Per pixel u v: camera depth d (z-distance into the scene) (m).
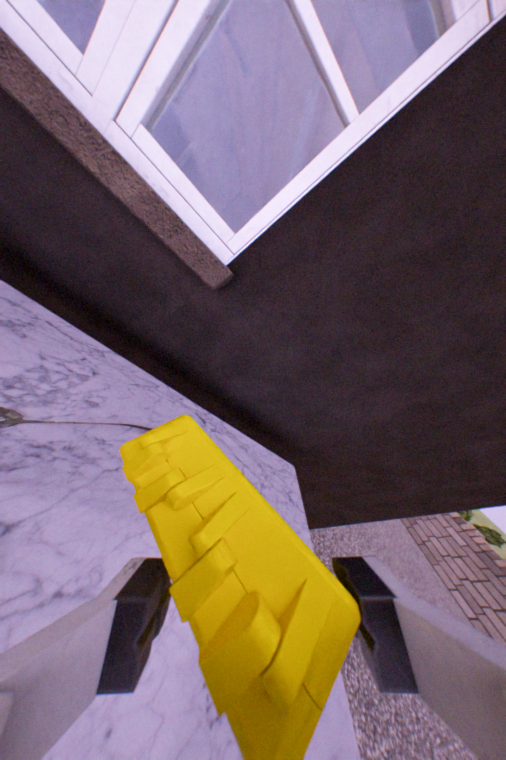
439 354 0.523
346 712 0.277
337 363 0.561
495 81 0.264
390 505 1.158
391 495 1.074
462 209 0.345
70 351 0.369
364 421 0.709
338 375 0.587
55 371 0.321
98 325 0.532
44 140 0.324
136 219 0.382
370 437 0.765
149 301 0.482
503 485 0.931
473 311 0.450
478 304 0.440
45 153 0.333
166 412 0.441
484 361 0.528
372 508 1.203
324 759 0.226
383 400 0.639
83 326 0.537
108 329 0.538
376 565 0.052
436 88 0.270
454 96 0.273
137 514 0.263
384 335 0.499
